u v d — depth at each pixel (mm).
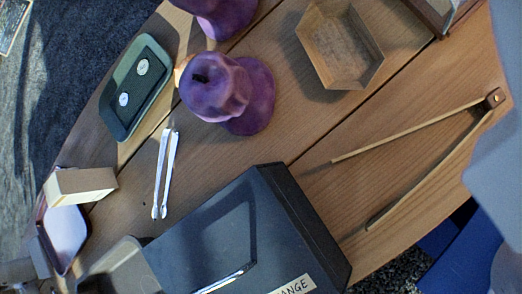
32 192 2250
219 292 307
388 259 315
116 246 416
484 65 265
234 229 298
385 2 313
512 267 319
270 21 373
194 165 418
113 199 491
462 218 702
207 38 410
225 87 278
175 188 432
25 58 2404
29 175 2269
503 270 345
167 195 436
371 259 323
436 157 295
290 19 362
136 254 467
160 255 339
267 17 374
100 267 452
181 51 428
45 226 612
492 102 243
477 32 266
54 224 587
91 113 517
